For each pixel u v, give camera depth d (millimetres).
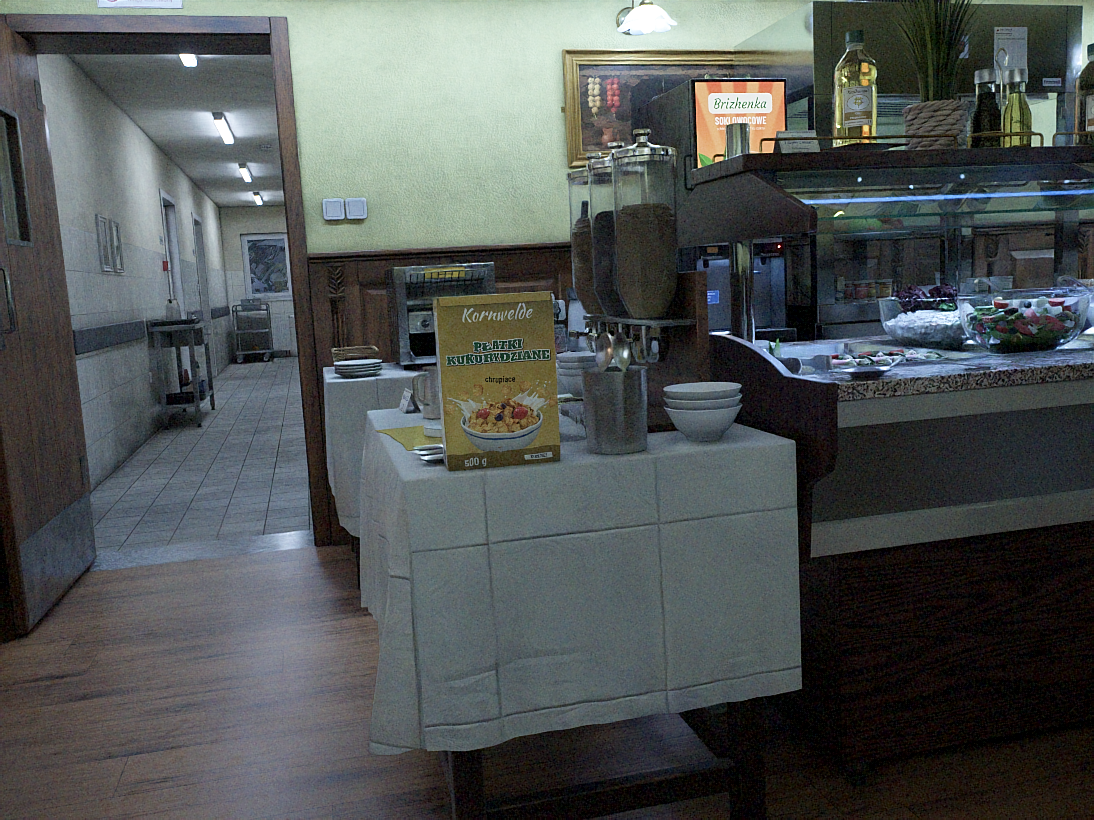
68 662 2849
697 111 3461
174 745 2279
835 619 1828
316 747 2230
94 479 5534
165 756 2226
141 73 6331
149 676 2708
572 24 4015
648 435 1792
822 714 1909
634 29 3955
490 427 1550
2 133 3540
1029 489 1872
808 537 1726
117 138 7203
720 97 3476
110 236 6615
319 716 2393
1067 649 1952
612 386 1595
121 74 6328
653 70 4103
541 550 1561
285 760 2176
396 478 1589
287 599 3327
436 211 3968
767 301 3775
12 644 3028
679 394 1666
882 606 1833
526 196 4052
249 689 2581
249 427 7774
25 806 2037
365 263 3894
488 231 4030
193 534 4323
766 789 1945
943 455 1816
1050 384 1708
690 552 1622
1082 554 1933
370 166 3884
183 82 6658
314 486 3964
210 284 13356
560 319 4107
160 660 2825
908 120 2047
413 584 1517
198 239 12718
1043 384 1704
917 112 2023
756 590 1664
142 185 8185
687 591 1627
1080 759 1994
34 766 2213
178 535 4320
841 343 2370
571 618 1584
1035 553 1905
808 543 1728
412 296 3849
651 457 1592
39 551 3250
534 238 4081
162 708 2490
